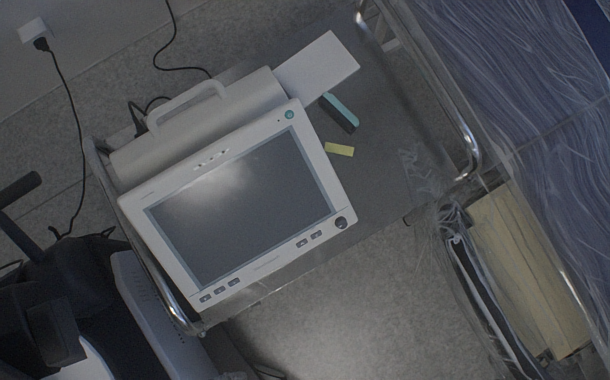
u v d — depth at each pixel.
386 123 1.241
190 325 1.084
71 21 1.638
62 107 1.938
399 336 1.839
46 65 1.775
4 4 1.391
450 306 1.851
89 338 0.934
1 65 1.627
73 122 1.931
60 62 1.808
